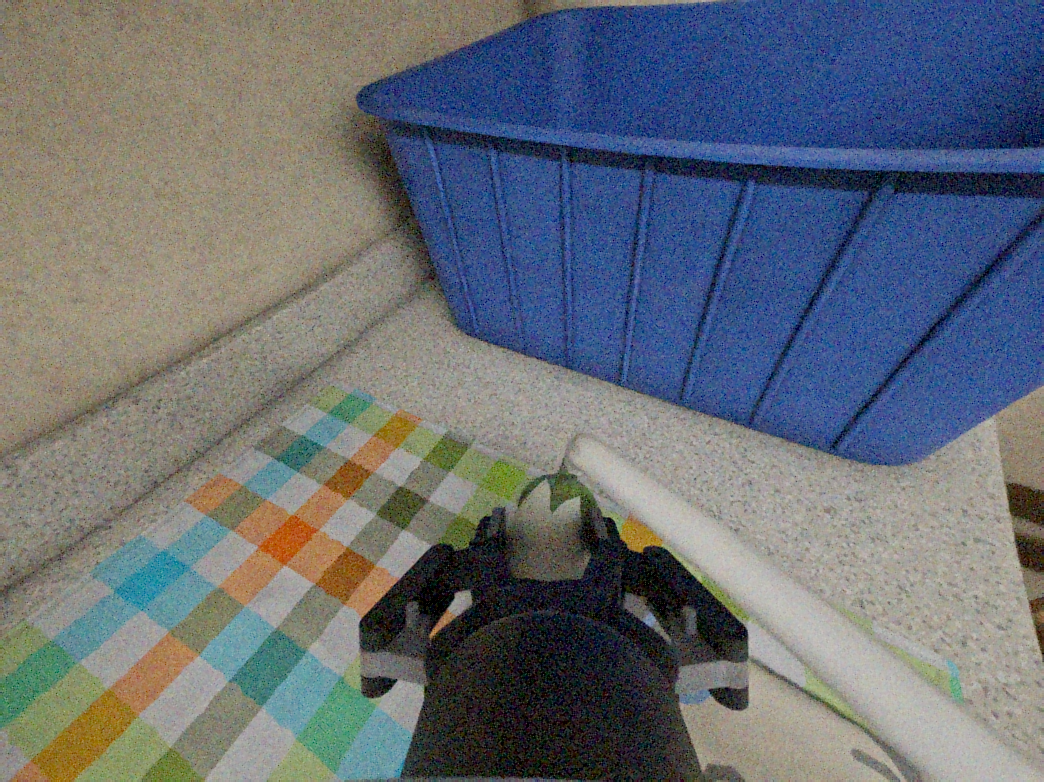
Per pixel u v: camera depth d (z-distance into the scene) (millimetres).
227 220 410
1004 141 491
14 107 307
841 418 361
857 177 250
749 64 540
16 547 358
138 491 405
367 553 357
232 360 431
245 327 442
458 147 355
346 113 476
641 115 617
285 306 464
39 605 355
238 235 421
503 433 433
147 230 368
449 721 105
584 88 631
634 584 206
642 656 126
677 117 599
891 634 305
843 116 529
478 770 90
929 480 378
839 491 373
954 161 223
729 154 258
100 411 373
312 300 481
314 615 329
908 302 281
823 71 517
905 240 260
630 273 357
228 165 400
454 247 432
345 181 496
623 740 96
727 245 301
